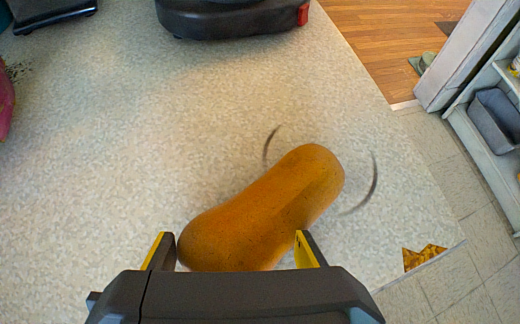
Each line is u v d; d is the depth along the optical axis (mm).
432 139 1506
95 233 196
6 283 159
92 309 96
